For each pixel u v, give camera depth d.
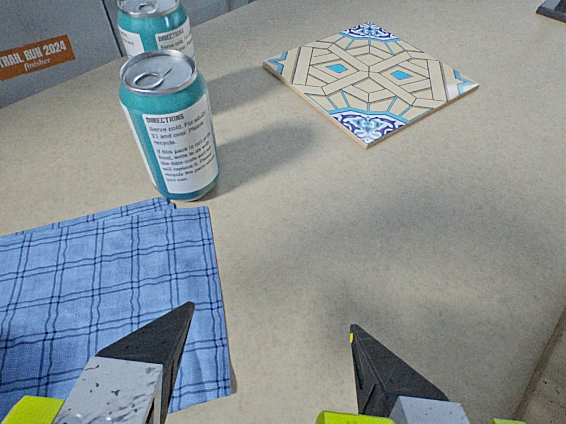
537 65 0.511
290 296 0.290
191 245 0.312
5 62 0.653
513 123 0.430
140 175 0.364
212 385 0.242
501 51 0.531
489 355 0.266
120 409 0.103
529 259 0.317
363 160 0.386
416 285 0.299
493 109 0.446
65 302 0.276
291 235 0.325
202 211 0.337
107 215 0.330
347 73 0.471
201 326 0.269
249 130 0.410
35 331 0.258
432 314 0.284
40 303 0.274
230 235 0.323
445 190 0.363
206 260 0.306
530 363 0.263
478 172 0.379
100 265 0.297
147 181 0.359
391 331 0.275
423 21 0.582
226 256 0.310
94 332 0.264
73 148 0.385
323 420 0.101
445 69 0.483
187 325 0.163
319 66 0.479
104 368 0.113
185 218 0.330
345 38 0.526
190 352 0.257
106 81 0.459
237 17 0.573
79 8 0.748
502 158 0.393
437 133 0.416
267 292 0.291
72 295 0.280
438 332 0.275
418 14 0.596
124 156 0.380
